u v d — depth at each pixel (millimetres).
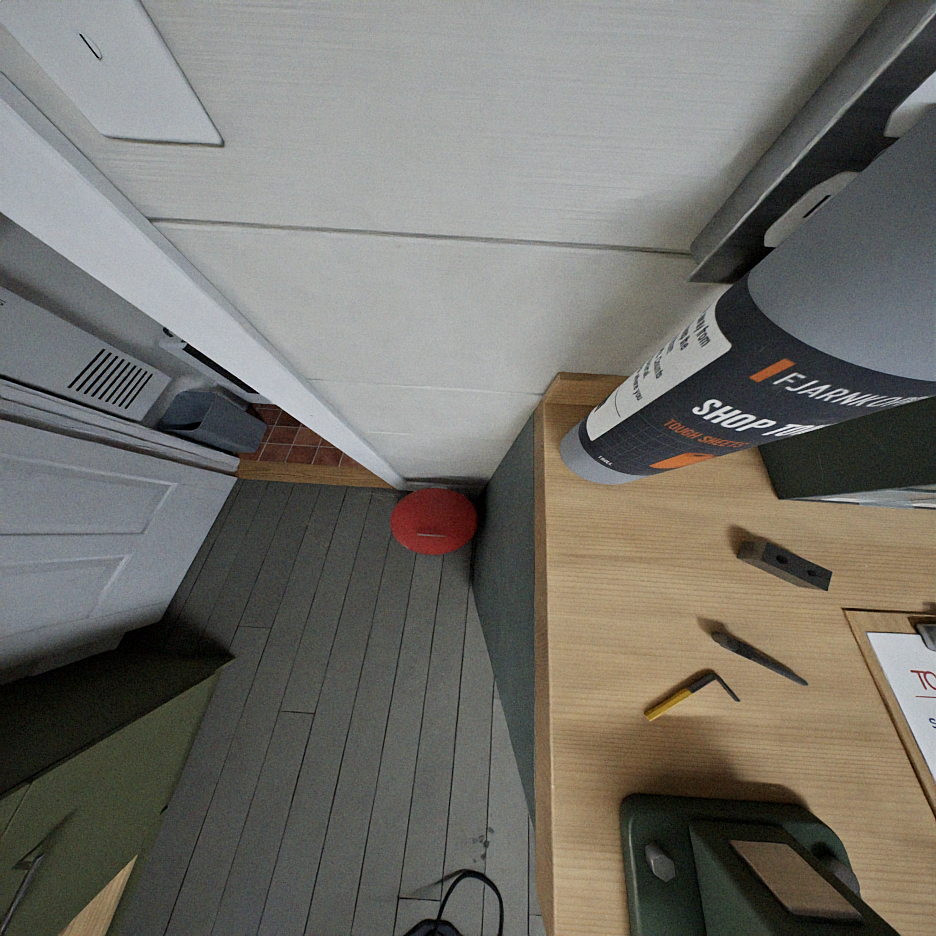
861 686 225
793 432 138
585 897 174
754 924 137
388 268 190
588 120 117
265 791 817
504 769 849
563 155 128
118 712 659
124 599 866
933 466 198
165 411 1045
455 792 825
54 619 721
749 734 210
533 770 232
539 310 217
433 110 117
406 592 1052
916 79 86
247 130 127
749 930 139
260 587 1048
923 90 87
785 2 89
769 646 235
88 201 149
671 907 165
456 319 231
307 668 945
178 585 1033
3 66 113
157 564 947
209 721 880
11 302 619
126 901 712
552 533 272
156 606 966
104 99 118
